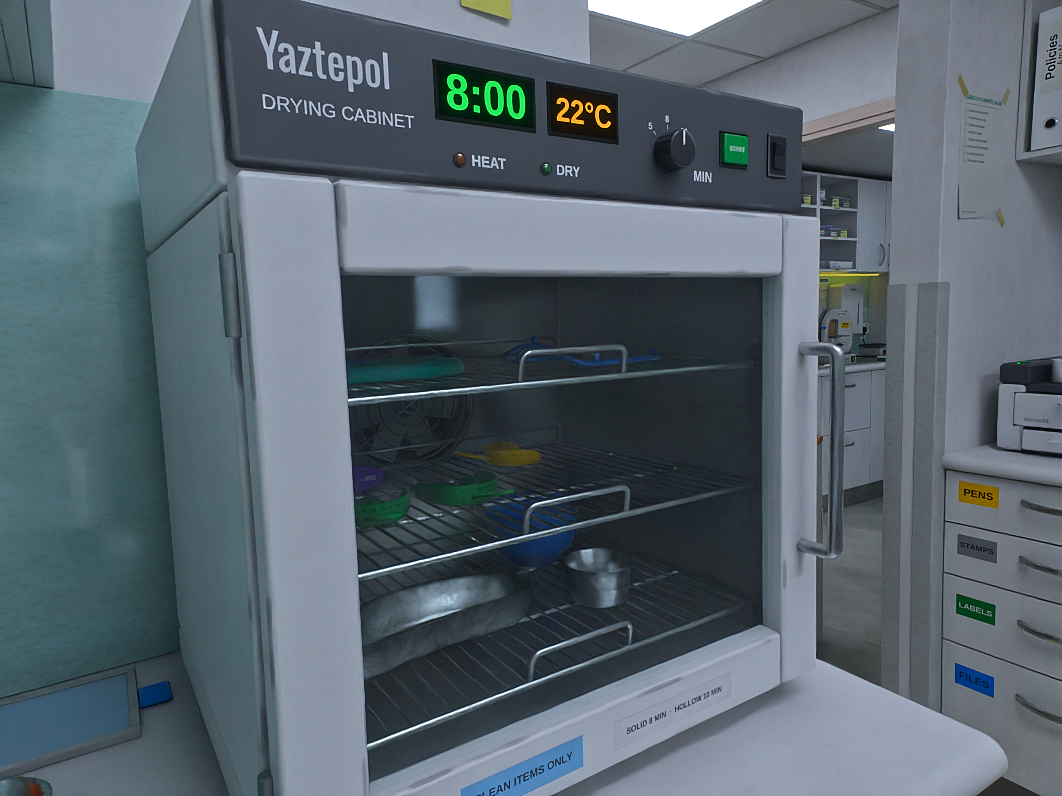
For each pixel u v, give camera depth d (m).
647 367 0.632
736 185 0.592
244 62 0.377
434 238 0.425
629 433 0.826
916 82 1.668
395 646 0.555
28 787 0.533
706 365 0.622
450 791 0.459
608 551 0.720
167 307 0.612
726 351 0.694
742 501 0.693
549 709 0.526
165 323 0.634
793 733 0.614
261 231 0.370
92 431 0.745
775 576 0.642
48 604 0.737
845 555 3.569
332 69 0.402
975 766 0.577
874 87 3.087
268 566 0.387
